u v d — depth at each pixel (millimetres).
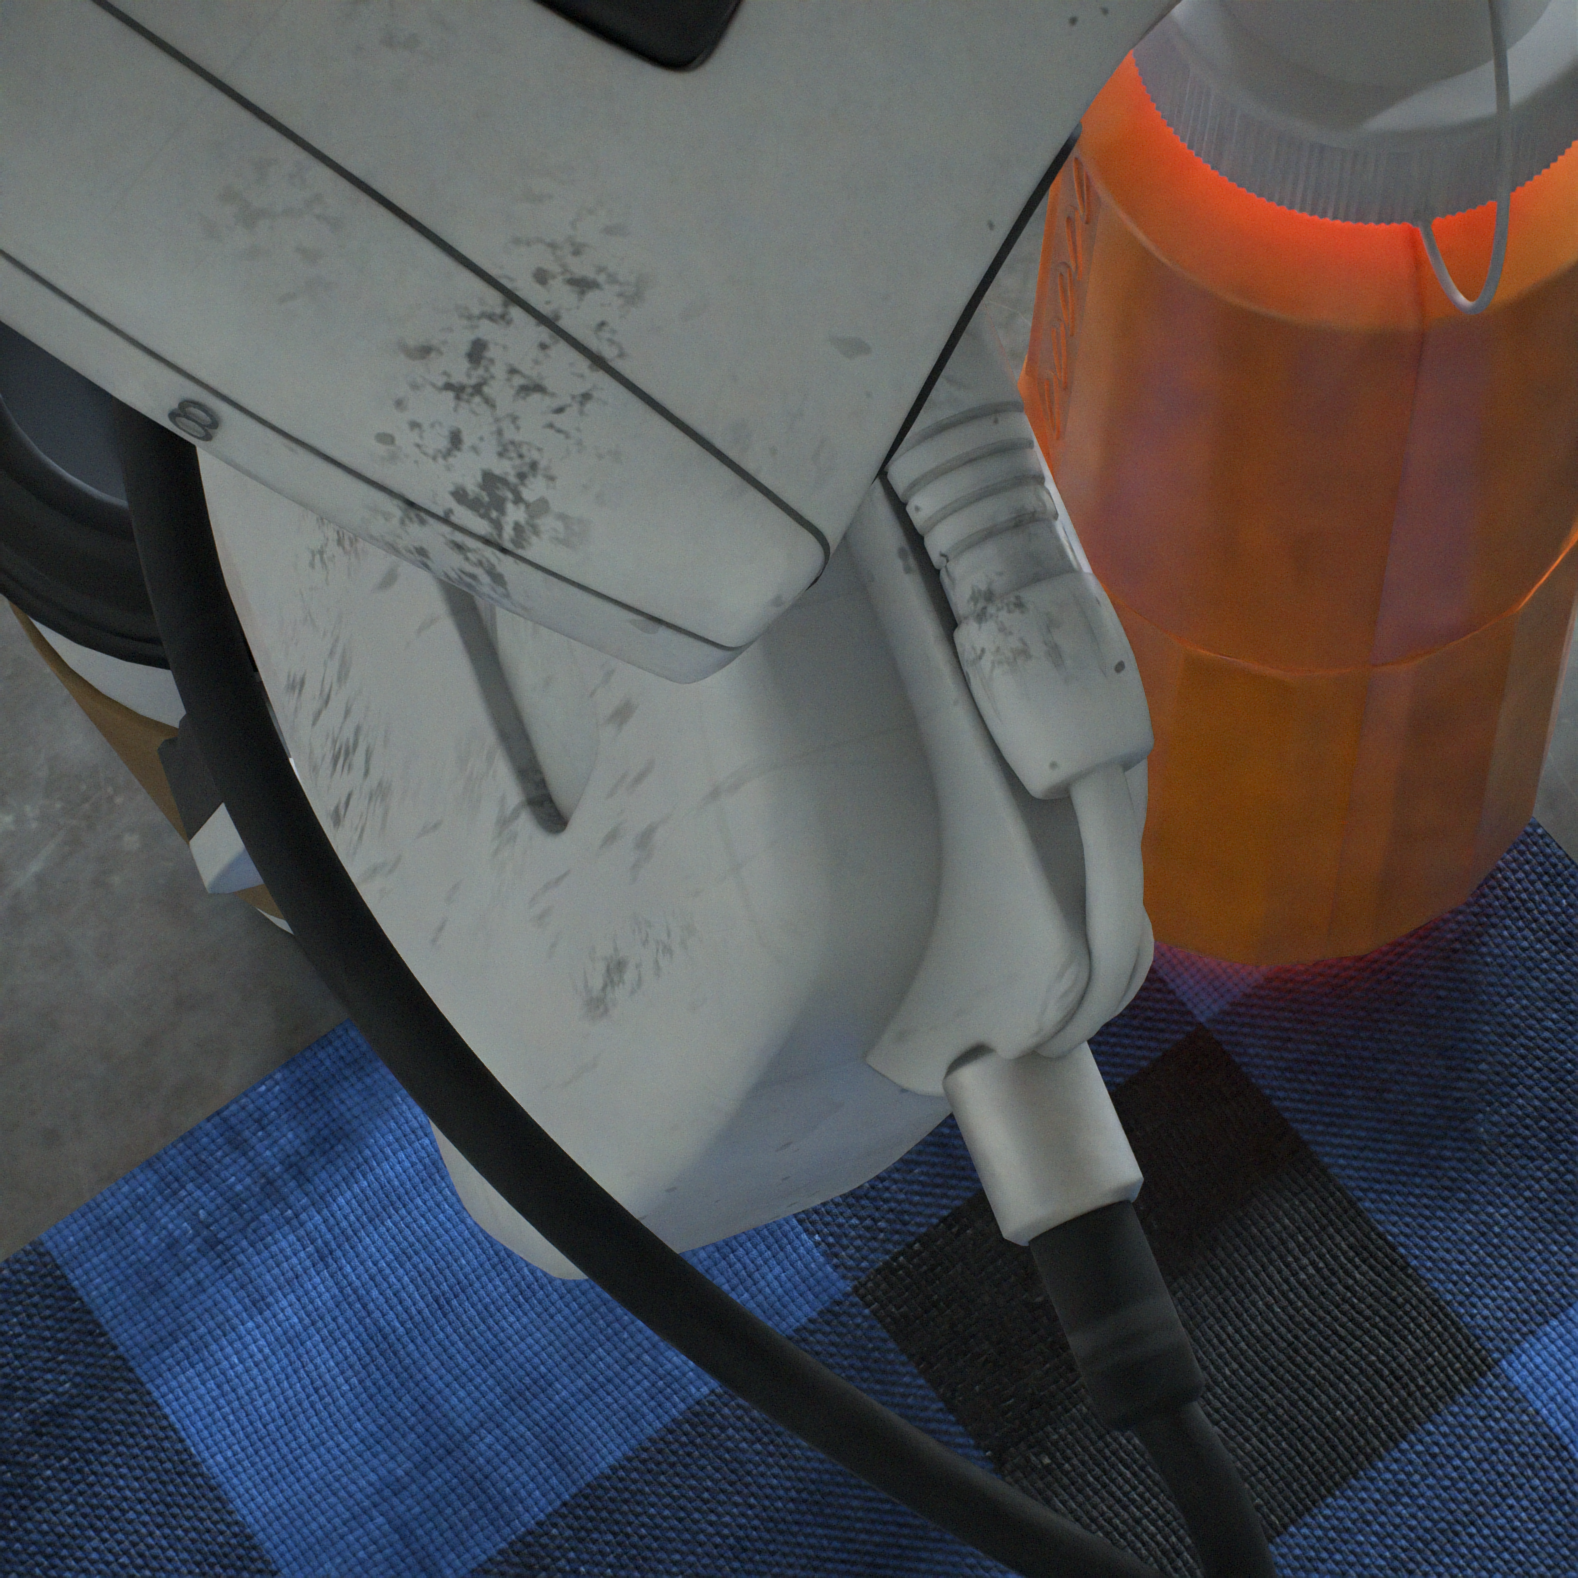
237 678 284
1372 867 465
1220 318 378
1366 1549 471
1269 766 443
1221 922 477
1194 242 376
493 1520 475
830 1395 294
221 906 509
